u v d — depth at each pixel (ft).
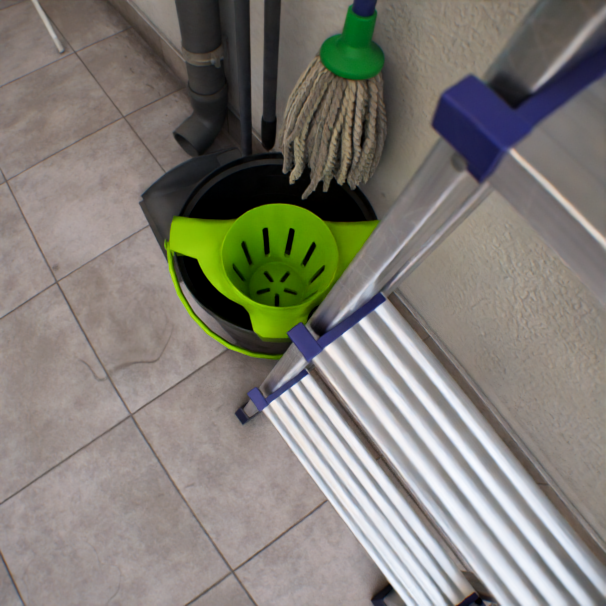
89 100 3.265
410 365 1.052
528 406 1.948
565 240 0.415
